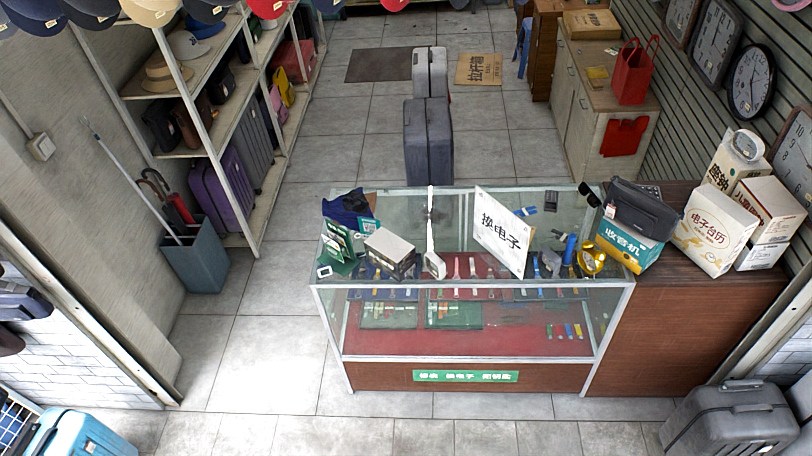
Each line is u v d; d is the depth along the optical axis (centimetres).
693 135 237.9
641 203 161.8
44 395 250.6
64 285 183.8
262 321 288.4
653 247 164.6
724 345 200.0
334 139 409.2
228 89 299.5
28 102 189.0
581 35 330.5
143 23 125.4
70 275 191.5
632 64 280.8
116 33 242.2
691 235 172.6
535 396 244.2
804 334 169.9
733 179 172.8
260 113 343.4
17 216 167.1
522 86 443.8
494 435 232.5
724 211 156.1
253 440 239.6
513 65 471.1
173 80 240.6
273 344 276.9
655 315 186.3
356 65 494.1
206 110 273.4
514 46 497.5
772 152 171.8
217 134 276.4
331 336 210.5
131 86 246.2
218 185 286.6
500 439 231.0
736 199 168.4
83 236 218.8
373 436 236.8
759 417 175.2
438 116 289.8
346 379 240.5
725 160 177.0
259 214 338.2
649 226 162.1
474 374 230.0
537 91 417.2
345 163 385.7
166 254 278.5
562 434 230.2
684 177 249.8
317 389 256.0
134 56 256.9
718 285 170.2
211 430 244.6
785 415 174.7
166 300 284.8
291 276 310.5
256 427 244.1
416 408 244.8
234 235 325.9
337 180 372.1
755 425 173.4
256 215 337.7
